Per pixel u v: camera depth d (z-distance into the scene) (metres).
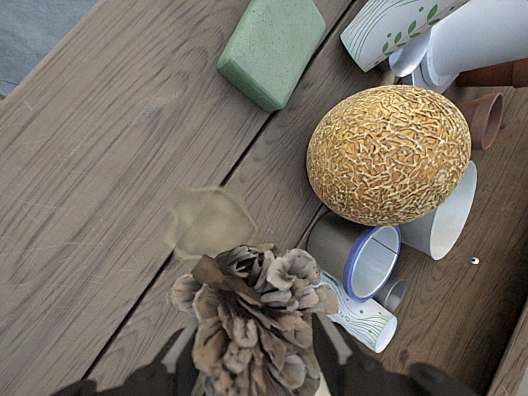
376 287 0.283
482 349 0.317
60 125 0.134
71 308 0.161
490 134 0.404
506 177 0.409
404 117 0.151
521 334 0.240
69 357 0.169
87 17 0.130
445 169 0.159
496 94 0.348
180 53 0.161
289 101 0.227
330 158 0.181
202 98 0.178
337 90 0.263
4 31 0.577
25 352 0.152
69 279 0.156
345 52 0.255
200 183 0.194
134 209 0.169
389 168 0.155
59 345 0.163
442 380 0.061
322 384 0.248
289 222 0.271
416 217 0.189
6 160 0.125
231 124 0.197
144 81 0.153
